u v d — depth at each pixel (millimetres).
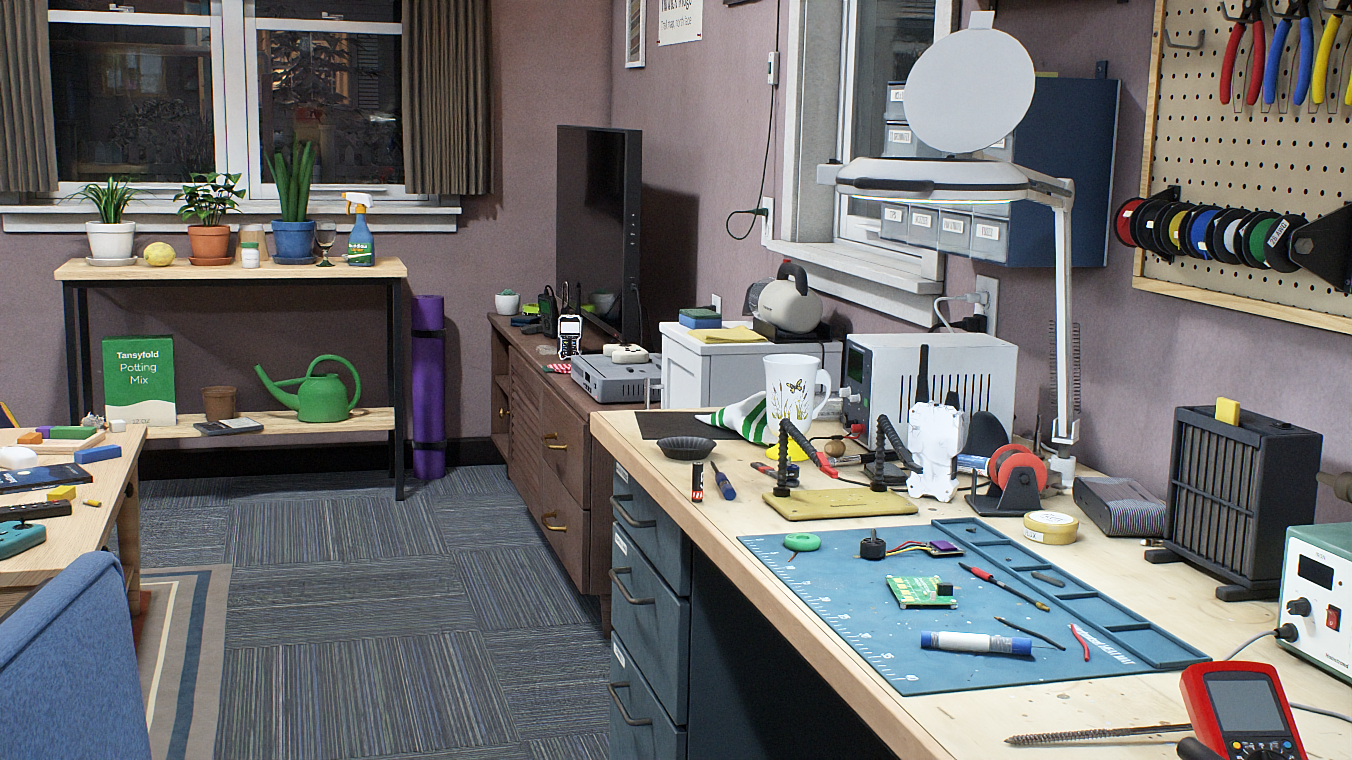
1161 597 1421
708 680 1905
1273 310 1555
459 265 4739
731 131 3505
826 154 3051
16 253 4364
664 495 1807
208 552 3863
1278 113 1547
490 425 4869
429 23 4468
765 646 1919
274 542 3965
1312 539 1236
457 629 3334
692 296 3882
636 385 3225
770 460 1949
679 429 2120
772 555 1519
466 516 4260
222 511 4255
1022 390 2151
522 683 3028
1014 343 2170
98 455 2992
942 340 2040
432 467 4665
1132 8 1847
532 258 4801
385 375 4740
